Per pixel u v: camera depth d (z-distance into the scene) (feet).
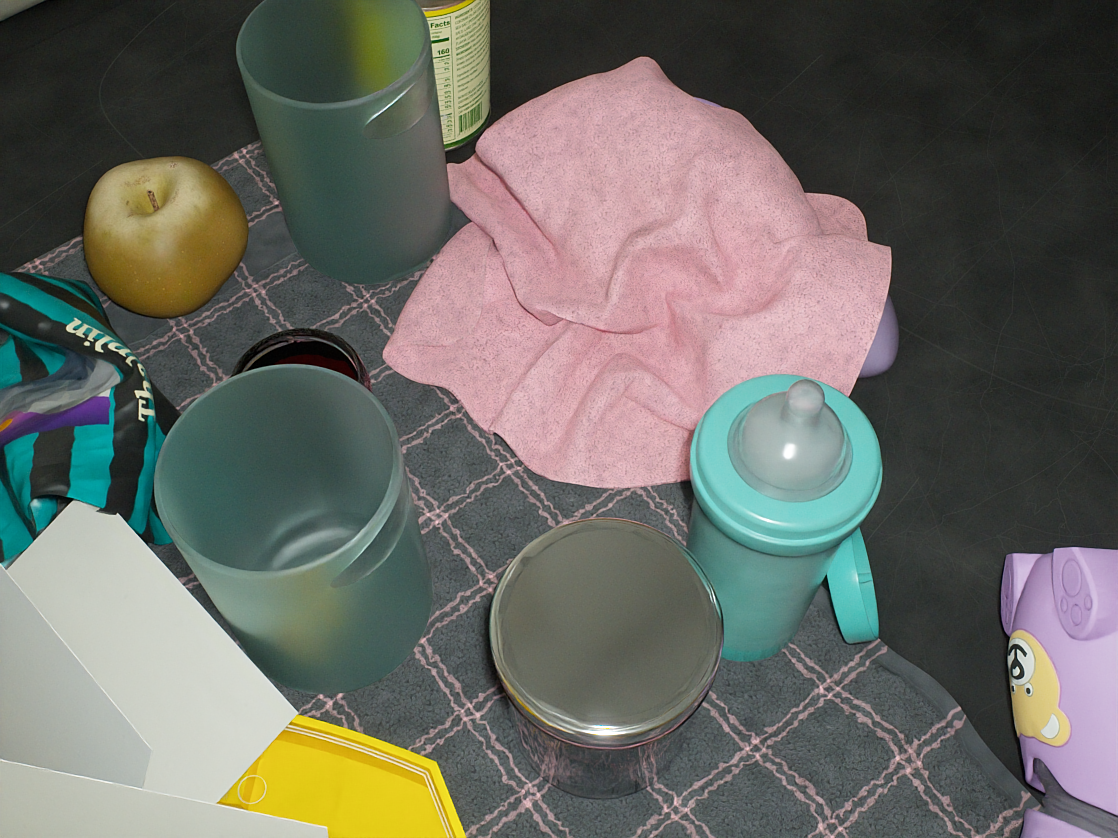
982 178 2.266
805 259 1.882
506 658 1.394
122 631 1.626
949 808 1.651
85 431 1.722
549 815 1.656
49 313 1.817
